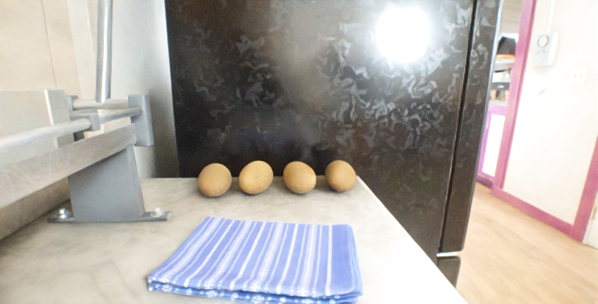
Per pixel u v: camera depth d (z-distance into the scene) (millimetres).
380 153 742
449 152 755
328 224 472
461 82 711
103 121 352
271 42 656
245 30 646
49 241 411
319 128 714
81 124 309
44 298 301
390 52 680
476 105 729
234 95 680
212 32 642
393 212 788
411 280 338
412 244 415
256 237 410
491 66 706
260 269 340
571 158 2144
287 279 320
